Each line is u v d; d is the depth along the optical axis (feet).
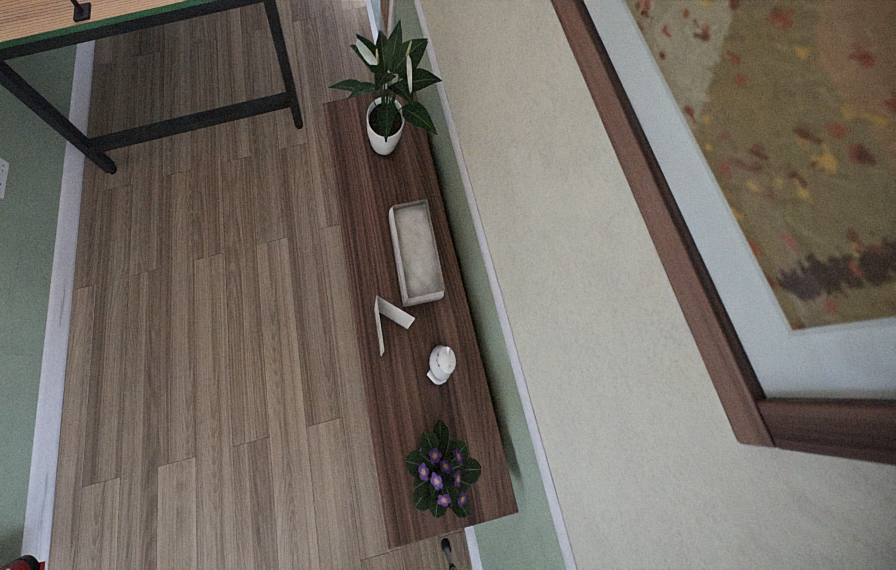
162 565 4.742
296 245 6.013
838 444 0.815
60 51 6.505
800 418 0.879
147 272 5.961
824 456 0.894
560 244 1.845
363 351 3.061
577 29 1.426
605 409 1.684
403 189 3.502
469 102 2.719
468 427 2.859
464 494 2.333
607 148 1.444
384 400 2.940
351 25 7.404
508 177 2.287
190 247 6.067
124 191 6.431
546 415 2.243
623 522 1.673
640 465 1.514
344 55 7.177
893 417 0.723
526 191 2.097
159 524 4.882
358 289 3.222
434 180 3.519
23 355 4.924
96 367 5.532
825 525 0.912
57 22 4.177
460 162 3.043
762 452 1.034
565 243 1.803
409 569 4.637
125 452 5.162
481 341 3.209
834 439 0.820
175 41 7.439
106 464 5.124
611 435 1.668
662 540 1.454
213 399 5.335
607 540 1.812
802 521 0.961
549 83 1.747
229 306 5.743
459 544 4.699
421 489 2.445
